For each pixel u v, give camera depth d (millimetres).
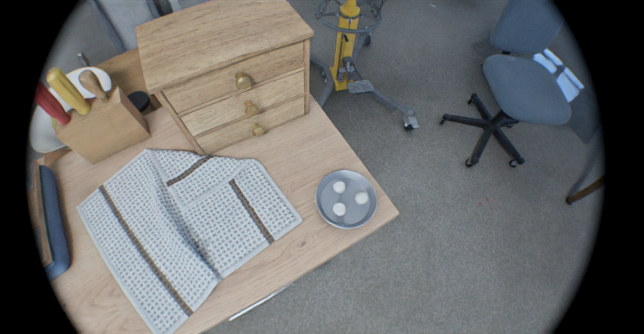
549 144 1538
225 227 426
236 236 421
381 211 452
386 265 1181
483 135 1417
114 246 402
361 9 2114
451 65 1830
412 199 1336
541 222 1289
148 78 317
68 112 398
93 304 359
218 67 337
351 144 1480
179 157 470
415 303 1105
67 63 1778
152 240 411
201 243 413
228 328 1037
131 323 352
